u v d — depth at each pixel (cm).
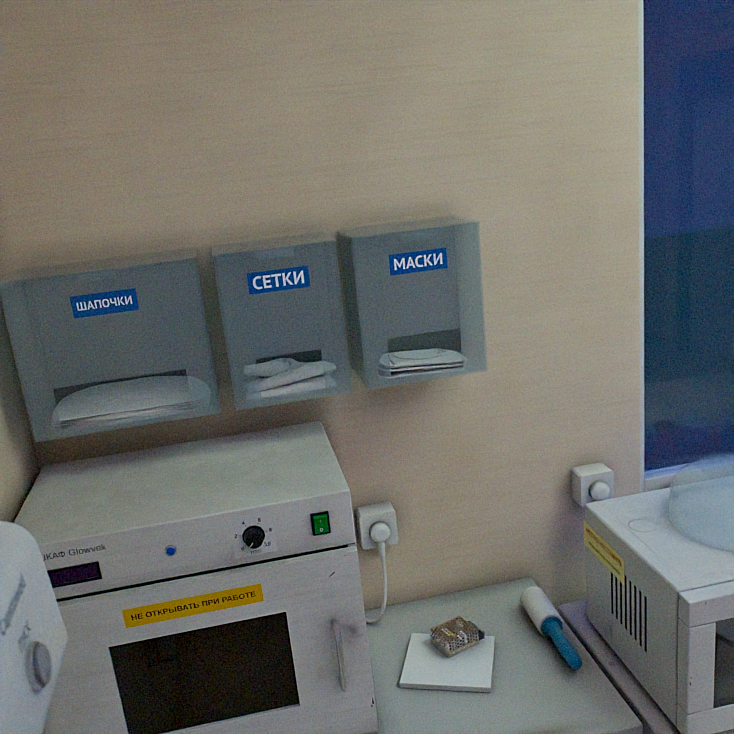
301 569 116.2
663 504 141.2
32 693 70.2
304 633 119.1
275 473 124.9
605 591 141.1
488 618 155.5
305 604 117.8
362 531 152.6
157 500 119.6
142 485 125.7
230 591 114.8
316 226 140.1
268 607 116.7
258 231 138.3
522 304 151.6
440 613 158.7
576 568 170.0
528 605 152.1
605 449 163.6
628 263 153.6
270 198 137.3
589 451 163.0
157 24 126.7
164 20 126.8
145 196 133.2
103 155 130.3
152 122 130.4
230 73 130.7
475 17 136.0
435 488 158.3
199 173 133.9
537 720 127.8
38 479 132.6
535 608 149.7
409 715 131.9
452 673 139.1
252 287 126.7
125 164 131.3
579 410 160.0
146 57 127.7
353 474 154.0
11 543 76.4
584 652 142.7
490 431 157.4
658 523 135.0
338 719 124.3
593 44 141.1
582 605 158.1
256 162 135.2
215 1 127.5
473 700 133.7
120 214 133.2
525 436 159.2
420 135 139.4
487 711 130.9
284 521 115.6
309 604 117.9
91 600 111.3
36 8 122.9
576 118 144.1
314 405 148.8
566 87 142.2
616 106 144.9
